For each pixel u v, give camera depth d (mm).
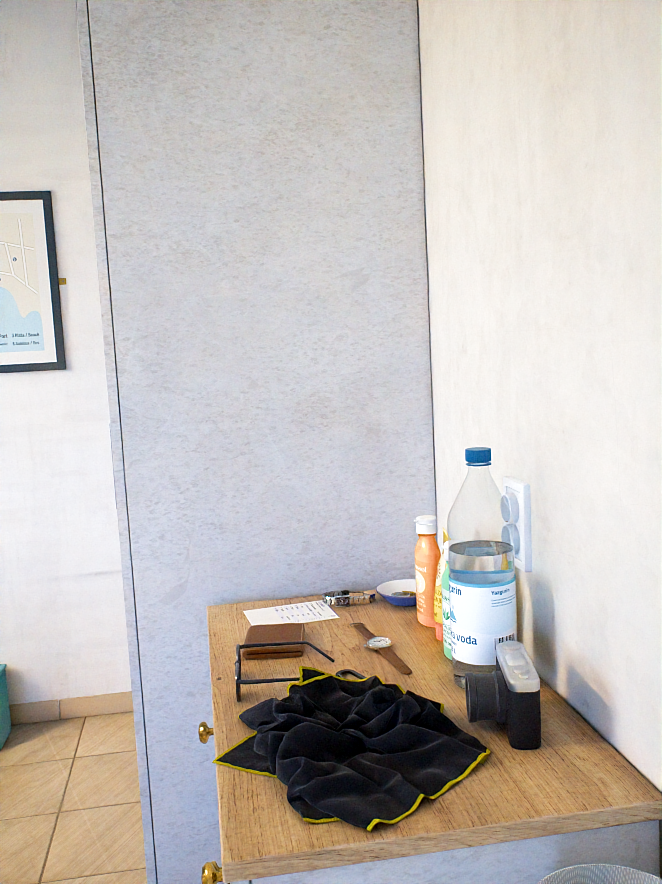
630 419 916
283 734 988
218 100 1544
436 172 1543
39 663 3120
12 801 2599
